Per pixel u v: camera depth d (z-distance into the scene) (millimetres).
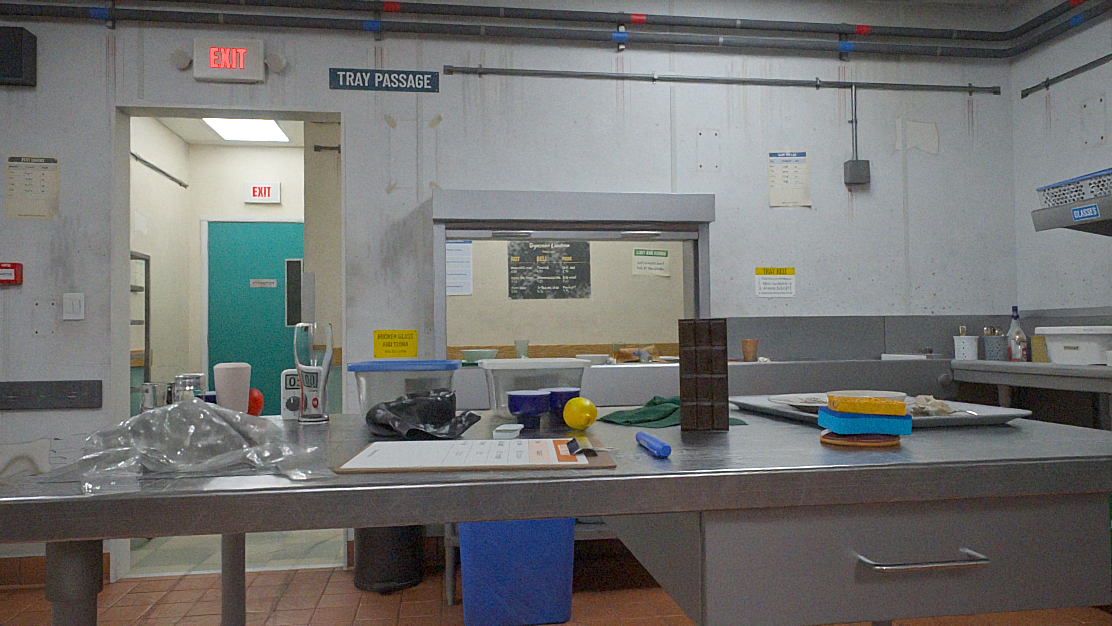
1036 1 3866
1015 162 4016
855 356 3809
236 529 764
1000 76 4030
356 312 3525
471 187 3615
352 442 1098
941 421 1177
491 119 3636
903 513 916
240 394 1255
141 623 2849
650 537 1100
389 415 1112
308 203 5300
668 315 5649
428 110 3595
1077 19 3516
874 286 3897
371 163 3551
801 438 1083
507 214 3464
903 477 868
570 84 3696
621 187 3720
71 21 3381
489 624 2764
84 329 3356
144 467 899
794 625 892
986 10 4028
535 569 2784
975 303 3975
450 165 3604
